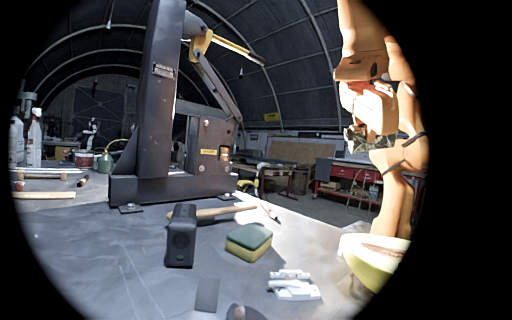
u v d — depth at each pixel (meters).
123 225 0.404
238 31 6.131
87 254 0.279
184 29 0.566
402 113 0.548
